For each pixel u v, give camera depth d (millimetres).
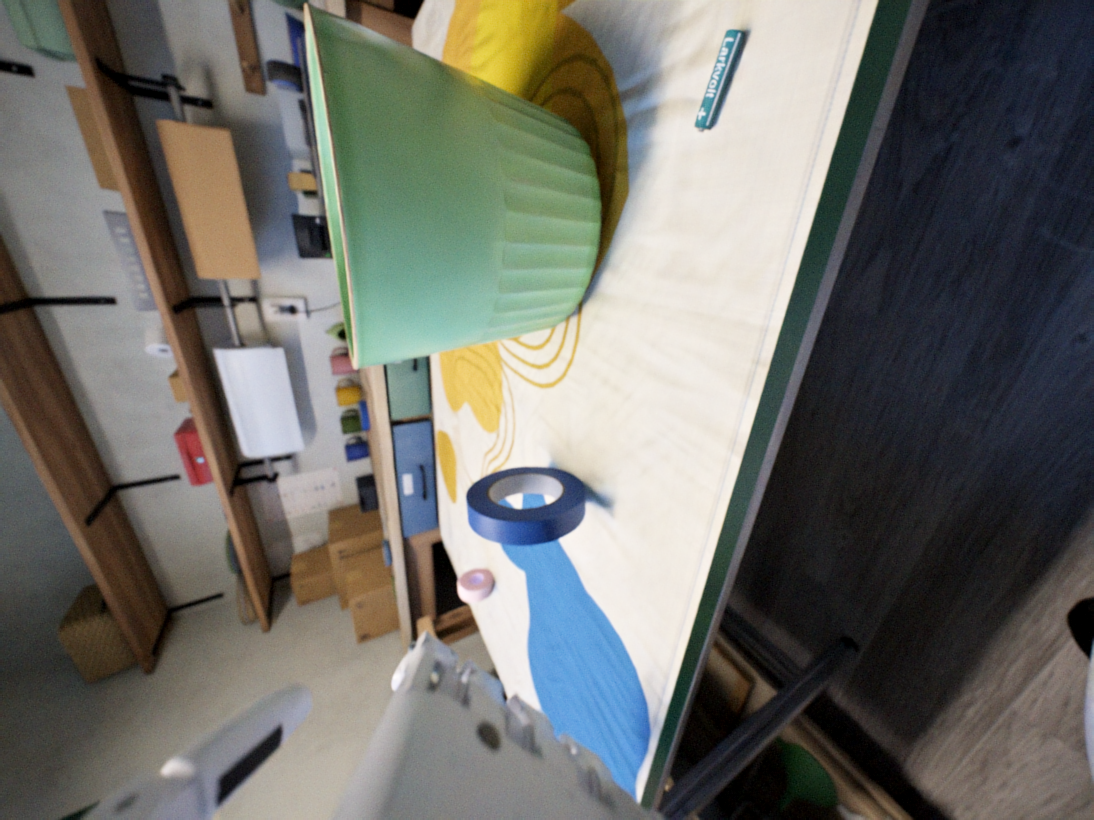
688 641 303
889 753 848
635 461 326
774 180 199
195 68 1091
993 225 615
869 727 876
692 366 260
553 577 504
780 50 188
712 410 251
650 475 312
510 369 535
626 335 314
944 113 645
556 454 450
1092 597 540
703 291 245
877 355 770
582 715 484
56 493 1086
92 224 1100
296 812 1089
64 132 1018
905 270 715
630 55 271
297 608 1678
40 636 1392
